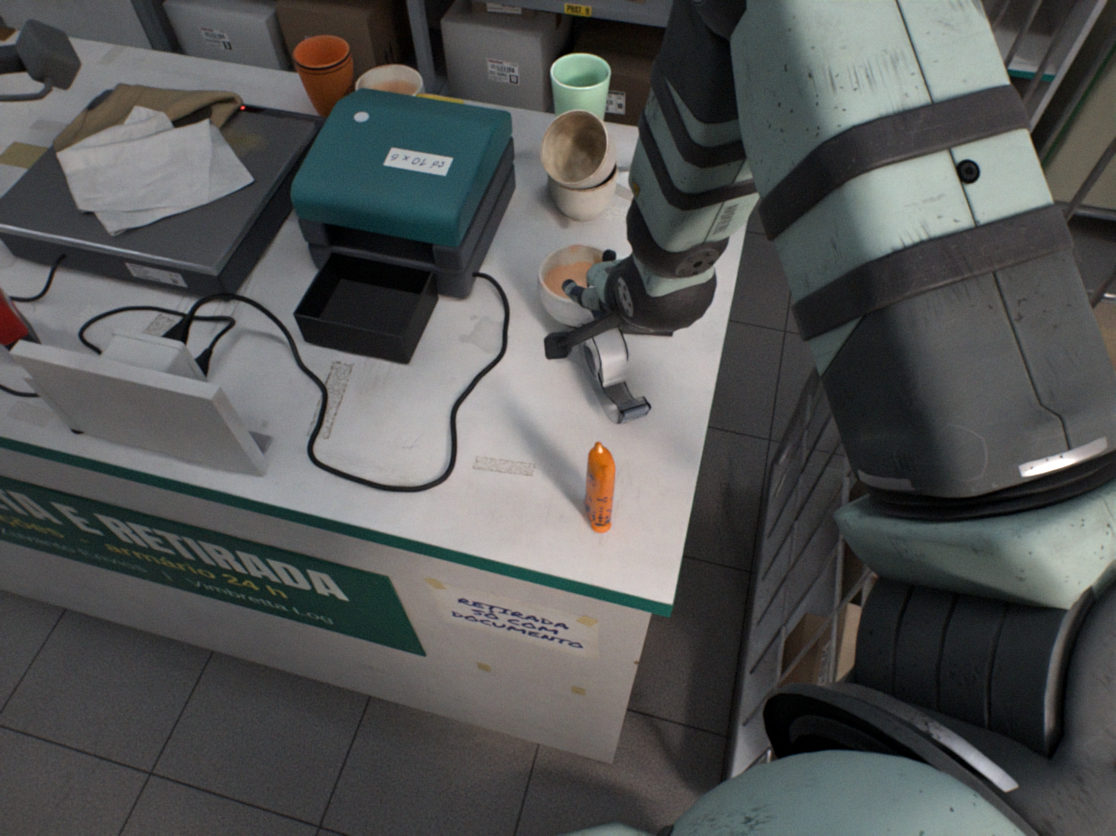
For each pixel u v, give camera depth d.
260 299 0.912
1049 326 0.255
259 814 1.427
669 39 0.368
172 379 0.681
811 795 0.219
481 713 1.402
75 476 0.919
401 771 1.464
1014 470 0.247
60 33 0.372
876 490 0.291
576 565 0.726
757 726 1.344
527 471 0.782
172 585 1.213
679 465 0.784
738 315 2.067
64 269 0.942
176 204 0.901
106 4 2.455
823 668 1.182
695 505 1.762
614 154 0.897
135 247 0.868
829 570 1.498
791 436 1.532
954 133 0.256
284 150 0.957
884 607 0.302
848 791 0.216
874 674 0.298
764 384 1.944
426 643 1.113
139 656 1.588
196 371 0.746
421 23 2.181
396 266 0.874
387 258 0.879
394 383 0.843
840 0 0.258
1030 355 0.254
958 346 0.251
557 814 1.422
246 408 0.827
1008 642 0.254
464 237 0.845
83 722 1.519
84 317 0.899
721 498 1.771
